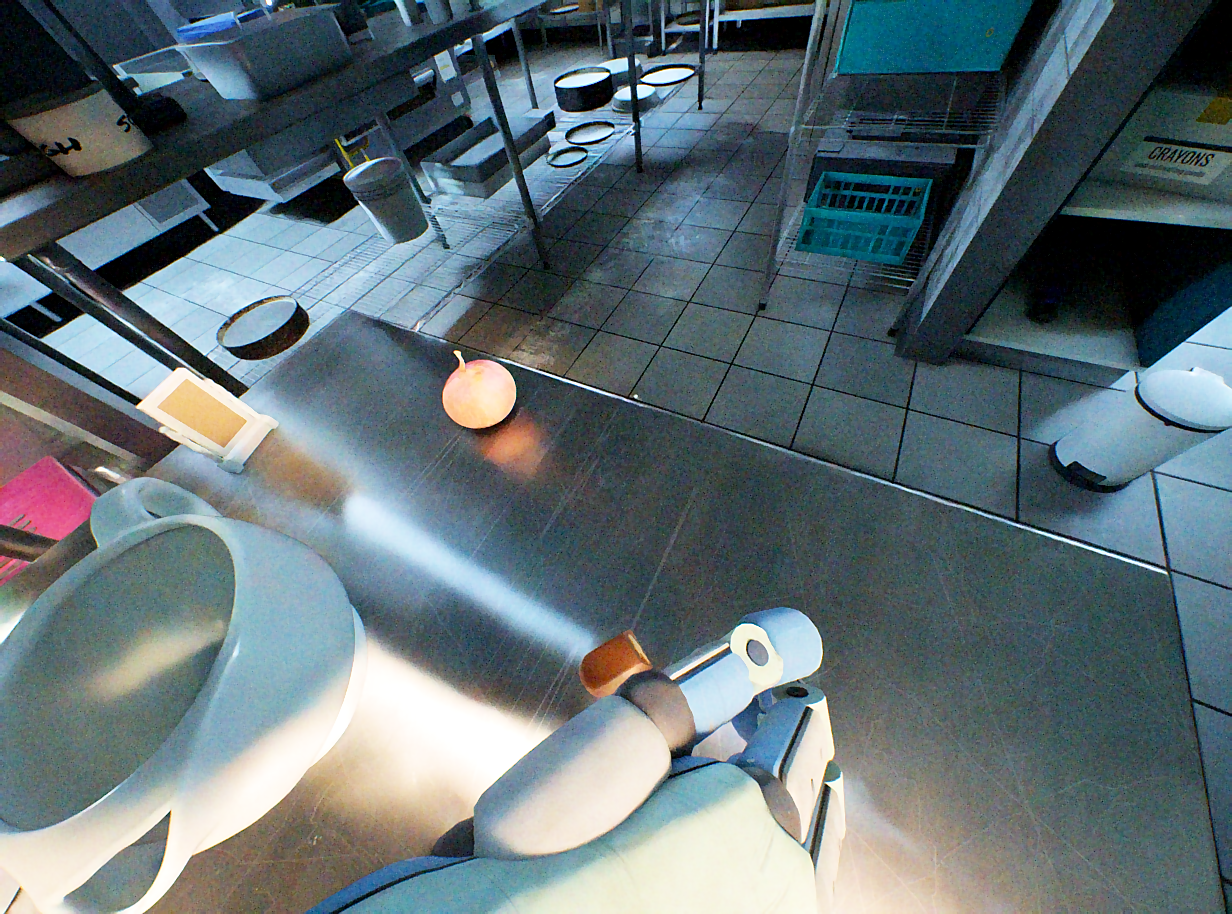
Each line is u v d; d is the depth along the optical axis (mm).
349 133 2526
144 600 186
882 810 147
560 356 1652
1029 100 1019
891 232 1449
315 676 153
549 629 198
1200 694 819
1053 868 134
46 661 154
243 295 2304
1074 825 139
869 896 136
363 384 322
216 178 2620
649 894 52
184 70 1994
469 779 169
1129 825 137
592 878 51
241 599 141
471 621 205
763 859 59
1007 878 134
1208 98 837
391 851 159
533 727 176
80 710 159
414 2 1259
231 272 2494
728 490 227
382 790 170
